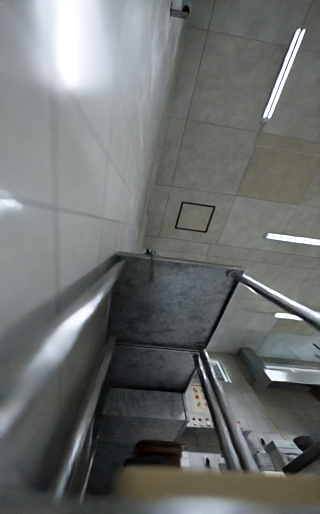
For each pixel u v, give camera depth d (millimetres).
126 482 142
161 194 2506
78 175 242
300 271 3043
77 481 1009
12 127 128
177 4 862
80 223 282
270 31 1823
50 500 69
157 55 629
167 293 678
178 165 2349
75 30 172
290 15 1776
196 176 2406
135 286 664
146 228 2718
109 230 483
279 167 2359
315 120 2141
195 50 1883
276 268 3018
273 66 1936
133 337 780
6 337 169
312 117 2129
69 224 246
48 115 161
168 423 821
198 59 1913
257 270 3035
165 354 828
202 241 2809
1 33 107
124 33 293
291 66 1936
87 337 497
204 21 1793
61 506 67
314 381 2837
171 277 647
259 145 2252
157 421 814
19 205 150
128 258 598
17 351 191
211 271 636
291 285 3167
